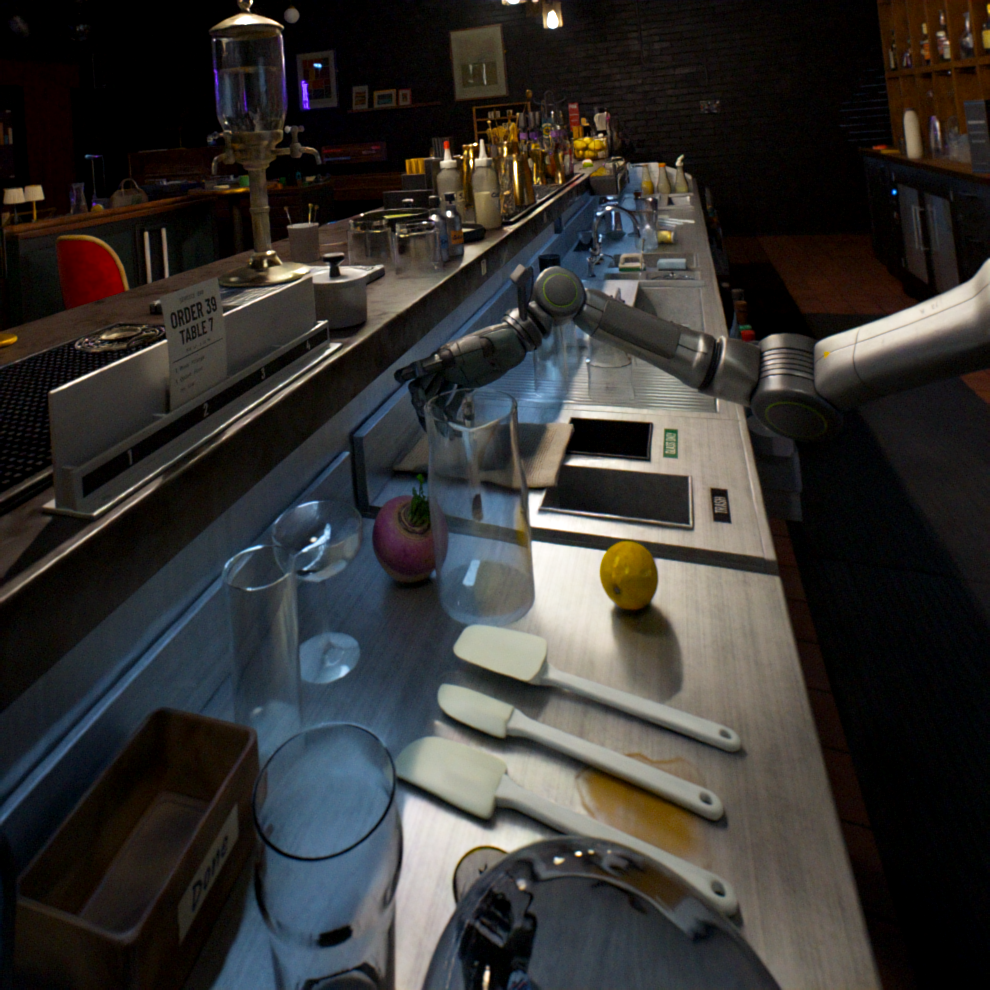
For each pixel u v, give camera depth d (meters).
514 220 1.713
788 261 5.827
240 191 4.468
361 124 8.661
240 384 0.664
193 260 4.870
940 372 0.788
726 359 0.954
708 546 0.876
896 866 1.263
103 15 10.207
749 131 7.065
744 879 0.510
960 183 3.477
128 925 0.508
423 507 0.849
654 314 2.176
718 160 7.168
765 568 0.849
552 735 0.617
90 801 0.535
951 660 1.674
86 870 0.528
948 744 1.472
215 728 0.585
